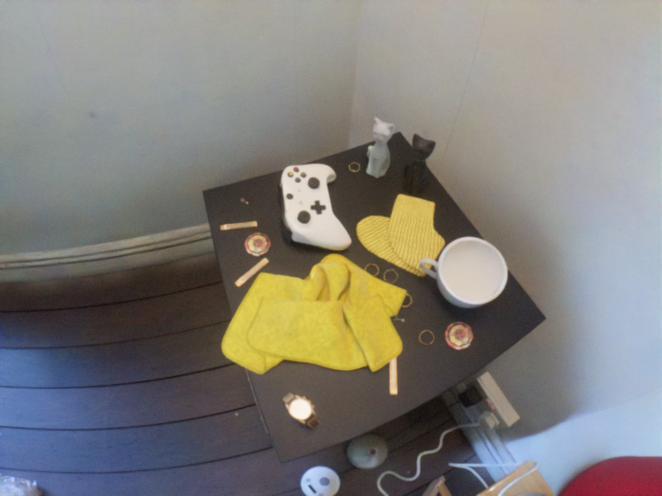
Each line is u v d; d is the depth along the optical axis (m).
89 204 0.881
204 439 0.580
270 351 0.339
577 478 0.125
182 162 0.933
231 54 0.845
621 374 0.253
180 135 0.891
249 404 0.690
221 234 0.497
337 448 0.576
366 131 1.010
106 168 0.851
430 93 0.696
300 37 0.897
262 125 0.977
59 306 0.861
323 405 0.286
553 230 0.419
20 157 0.740
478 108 0.567
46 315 0.818
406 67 0.768
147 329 0.862
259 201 0.554
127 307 0.916
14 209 0.793
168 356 0.794
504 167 0.517
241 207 0.542
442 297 0.401
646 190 0.287
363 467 0.489
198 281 1.036
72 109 0.748
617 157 0.328
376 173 0.592
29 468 0.347
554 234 0.417
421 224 0.504
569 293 0.377
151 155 0.885
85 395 0.621
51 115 0.732
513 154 0.497
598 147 0.355
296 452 0.233
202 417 0.640
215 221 0.517
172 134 0.881
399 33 0.776
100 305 0.905
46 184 0.801
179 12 0.755
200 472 0.488
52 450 0.427
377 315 0.375
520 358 0.454
